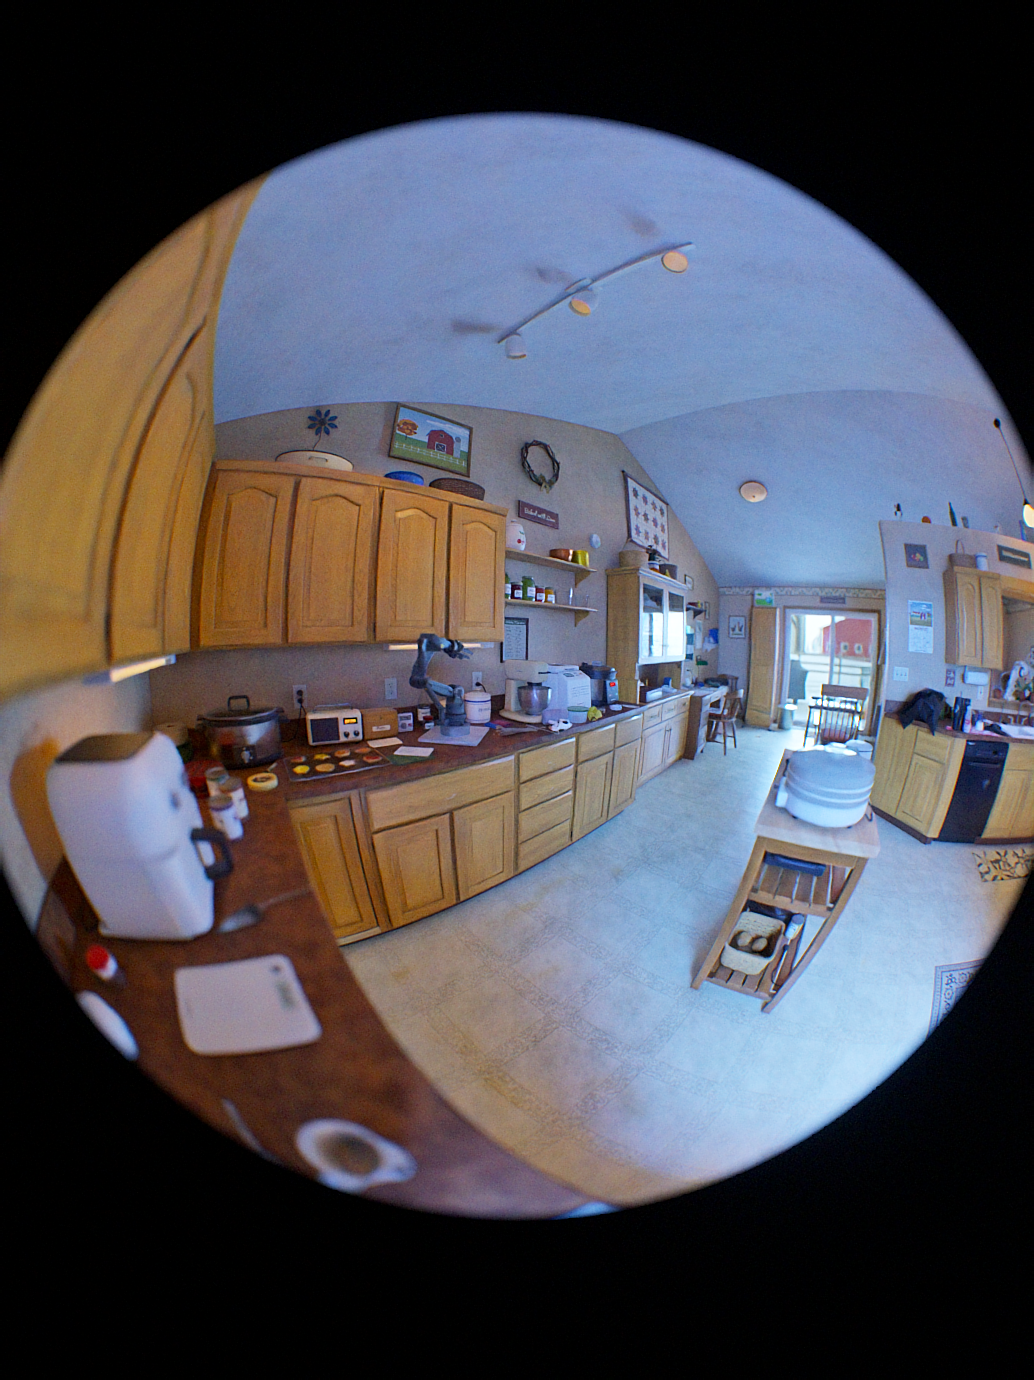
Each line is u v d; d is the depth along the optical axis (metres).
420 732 1.717
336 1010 0.259
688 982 0.908
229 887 0.434
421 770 1.265
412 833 1.258
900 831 1.282
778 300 0.586
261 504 1.007
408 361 1.213
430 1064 0.579
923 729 1.248
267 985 0.245
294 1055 0.152
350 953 1.077
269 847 0.612
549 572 2.562
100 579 0.211
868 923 0.736
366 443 1.538
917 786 1.199
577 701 2.165
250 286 0.318
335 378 1.129
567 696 2.112
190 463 0.529
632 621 2.896
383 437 1.596
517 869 1.715
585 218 0.379
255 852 0.577
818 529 3.111
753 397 1.936
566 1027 0.783
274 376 0.882
